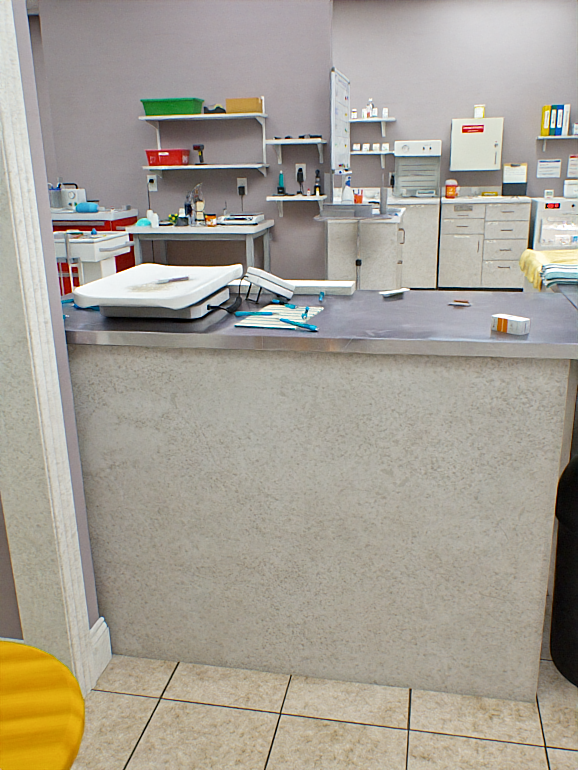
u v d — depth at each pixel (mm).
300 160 5089
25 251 1479
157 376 1698
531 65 6666
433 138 7016
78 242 3383
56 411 1620
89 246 3378
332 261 4972
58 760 701
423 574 1724
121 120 5242
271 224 5178
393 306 1887
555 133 6641
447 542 1687
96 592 1926
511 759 1610
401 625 1779
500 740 1664
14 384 1557
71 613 1737
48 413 1594
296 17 4813
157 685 1859
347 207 4570
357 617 1796
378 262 4915
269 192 5198
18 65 1415
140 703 1798
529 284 2775
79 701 780
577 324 1647
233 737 1686
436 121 6965
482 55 6718
